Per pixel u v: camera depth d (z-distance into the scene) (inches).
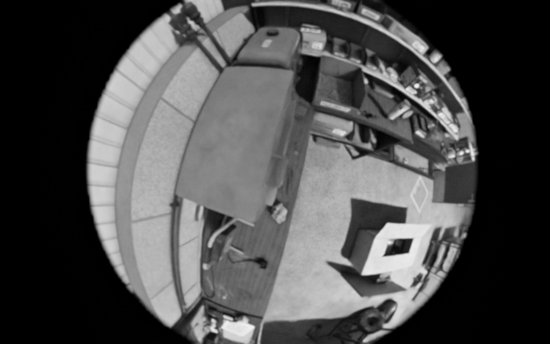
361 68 21.36
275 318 48.15
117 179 8.26
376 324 28.01
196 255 22.69
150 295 6.36
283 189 24.68
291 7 15.52
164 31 6.51
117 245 6.49
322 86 27.01
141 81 8.53
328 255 55.14
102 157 5.48
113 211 7.33
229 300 20.68
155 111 9.64
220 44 14.80
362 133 44.53
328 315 47.51
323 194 59.72
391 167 61.00
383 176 60.37
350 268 53.37
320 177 60.92
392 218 56.71
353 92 26.11
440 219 53.42
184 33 7.47
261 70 12.68
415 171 34.52
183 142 16.12
